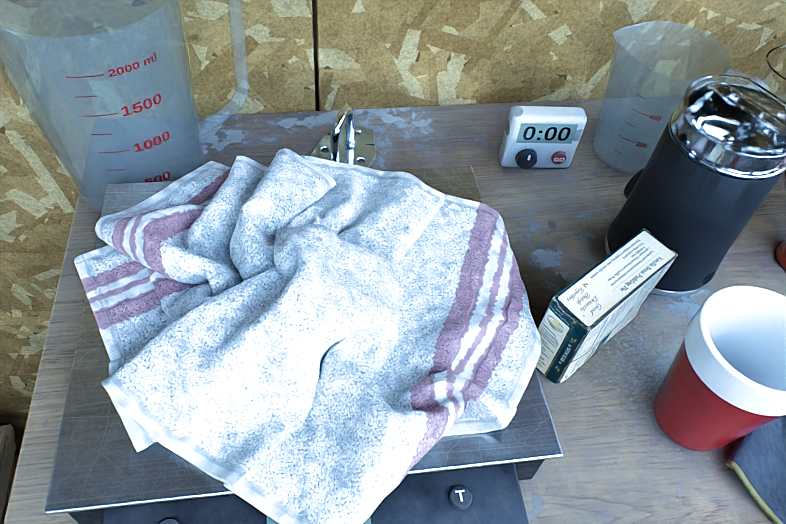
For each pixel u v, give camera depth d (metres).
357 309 0.414
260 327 0.391
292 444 0.400
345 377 0.403
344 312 0.407
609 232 0.592
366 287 0.434
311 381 0.404
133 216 0.474
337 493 0.374
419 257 0.504
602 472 0.467
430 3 0.634
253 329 0.392
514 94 0.737
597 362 0.525
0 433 1.050
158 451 0.400
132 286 0.473
